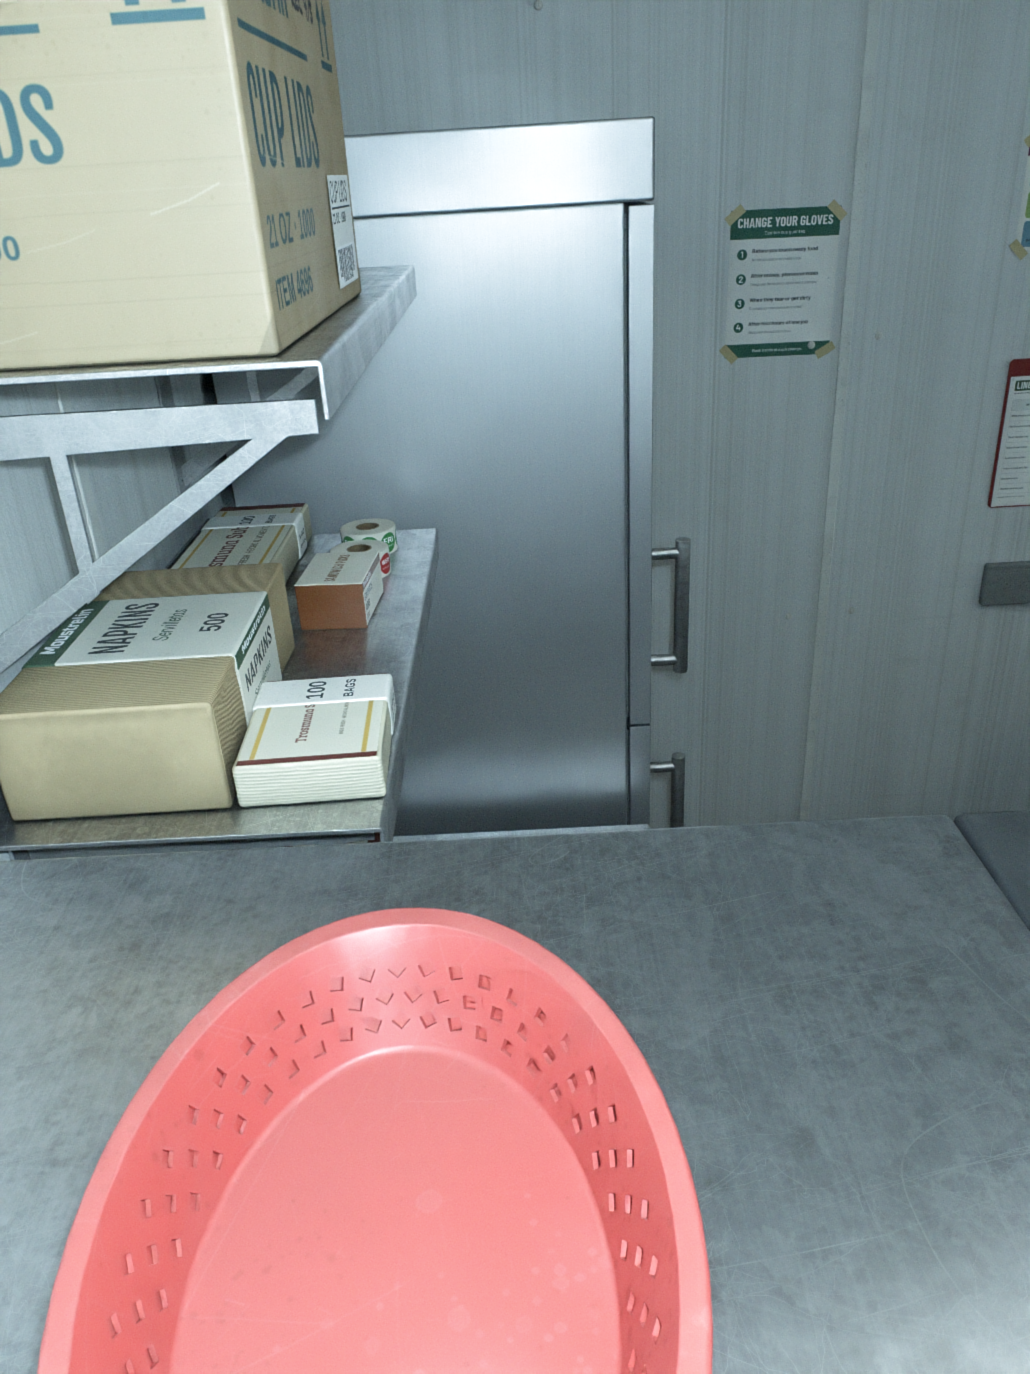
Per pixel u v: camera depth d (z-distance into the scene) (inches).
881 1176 13.81
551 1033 14.44
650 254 50.83
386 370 53.09
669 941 18.21
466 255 50.68
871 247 81.48
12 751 29.17
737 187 79.51
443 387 53.49
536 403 53.89
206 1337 11.88
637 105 77.00
